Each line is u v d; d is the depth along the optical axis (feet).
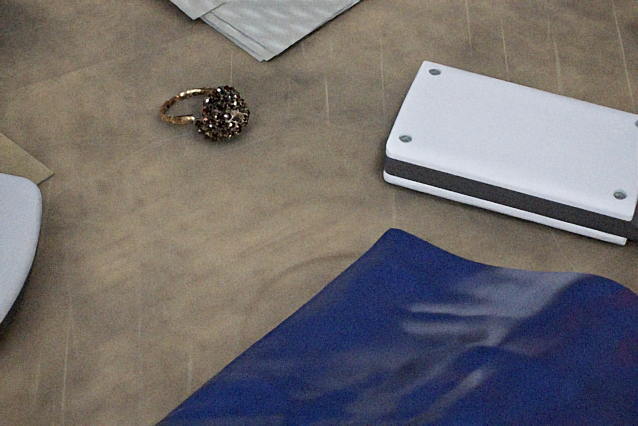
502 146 1.506
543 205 1.488
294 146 1.564
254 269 1.465
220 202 1.514
